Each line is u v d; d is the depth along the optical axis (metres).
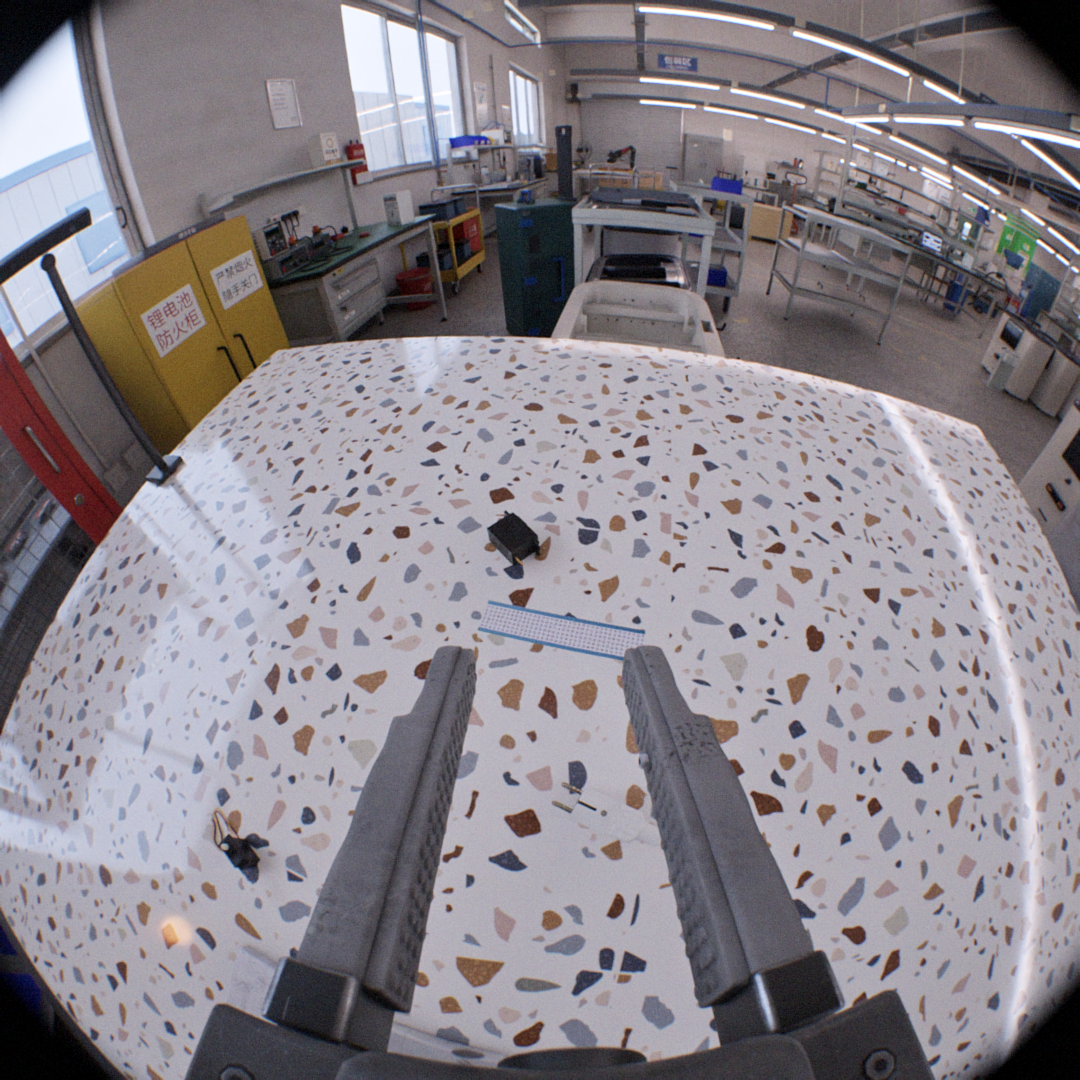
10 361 0.355
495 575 0.386
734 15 1.408
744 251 2.167
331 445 0.531
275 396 0.649
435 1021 0.152
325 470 0.498
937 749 0.236
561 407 0.550
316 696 0.313
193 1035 0.092
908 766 0.234
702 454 0.480
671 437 0.501
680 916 0.053
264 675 0.324
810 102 3.135
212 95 0.792
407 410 0.569
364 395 0.609
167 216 0.954
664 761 0.078
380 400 0.594
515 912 0.210
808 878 0.199
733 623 0.341
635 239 1.735
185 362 0.983
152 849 0.203
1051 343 1.645
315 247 1.515
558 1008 0.161
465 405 0.565
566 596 0.368
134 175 0.704
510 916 0.208
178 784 0.248
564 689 0.315
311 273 1.338
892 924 0.154
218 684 0.315
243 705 0.304
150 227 0.902
